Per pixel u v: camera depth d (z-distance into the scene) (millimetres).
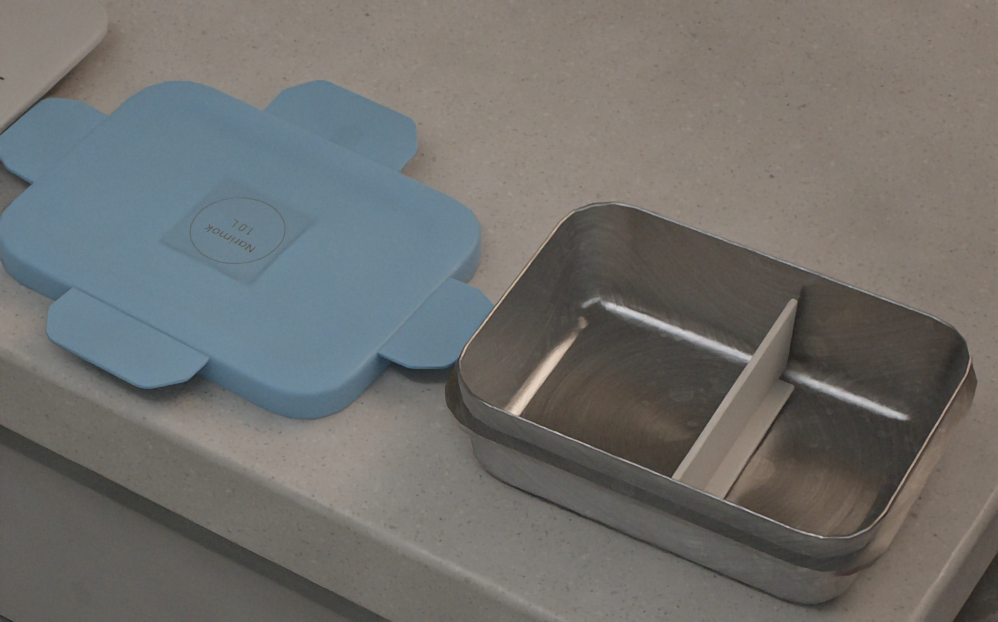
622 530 936
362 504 954
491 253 1036
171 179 1052
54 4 1117
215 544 1061
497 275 1027
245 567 1055
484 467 953
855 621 912
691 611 917
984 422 969
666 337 997
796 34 1114
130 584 1121
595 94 1094
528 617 924
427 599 954
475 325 988
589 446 901
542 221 1046
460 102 1094
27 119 1073
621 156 1069
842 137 1072
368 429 978
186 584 1092
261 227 1032
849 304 951
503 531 943
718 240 965
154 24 1134
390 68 1110
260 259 1020
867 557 882
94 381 998
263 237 1028
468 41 1119
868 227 1037
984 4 1123
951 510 942
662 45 1113
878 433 962
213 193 1045
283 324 997
